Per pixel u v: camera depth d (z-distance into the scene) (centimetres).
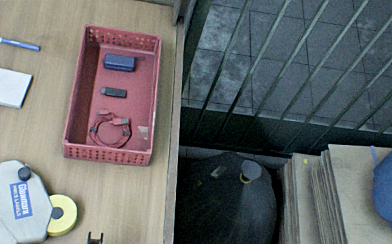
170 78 117.8
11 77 107.9
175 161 107.3
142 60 118.4
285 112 185.0
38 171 100.1
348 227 161.7
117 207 99.7
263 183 170.4
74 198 98.8
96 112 108.9
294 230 181.3
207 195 167.7
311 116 186.8
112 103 110.9
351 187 169.3
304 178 187.9
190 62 157.8
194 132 199.7
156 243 97.7
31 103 107.1
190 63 158.3
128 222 98.6
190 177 176.8
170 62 120.2
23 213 92.2
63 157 102.6
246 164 159.9
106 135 106.7
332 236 169.8
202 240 174.5
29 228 91.2
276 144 207.4
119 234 97.1
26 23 117.1
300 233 176.5
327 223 172.5
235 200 164.5
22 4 119.5
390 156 160.5
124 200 100.7
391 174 154.9
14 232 90.3
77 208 98.0
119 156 100.9
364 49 152.6
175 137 110.2
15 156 100.6
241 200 164.2
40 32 116.7
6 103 104.8
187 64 158.8
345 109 182.3
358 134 198.2
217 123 193.7
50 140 103.8
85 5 123.4
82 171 101.9
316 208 181.0
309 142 205.1
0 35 114.0
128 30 113.5
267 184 172.4
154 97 106.6
